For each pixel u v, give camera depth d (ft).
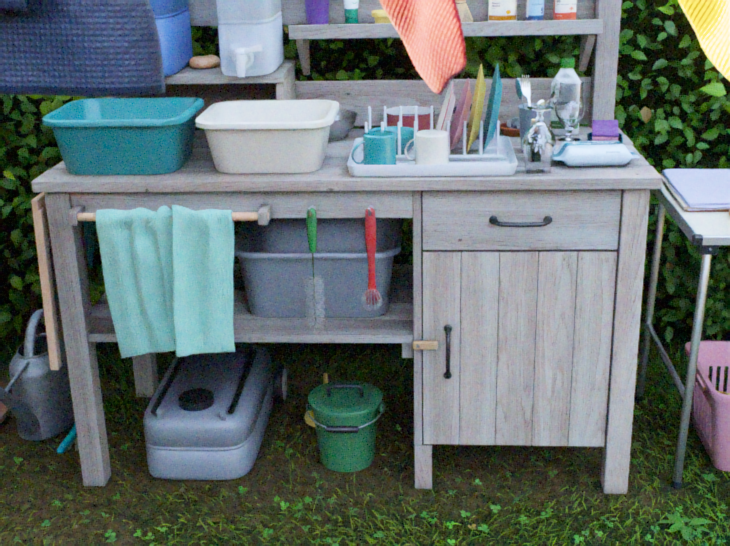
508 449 9.378
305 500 8.655
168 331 8.218
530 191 7.812
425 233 7.984
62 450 9.094
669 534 8.080
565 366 8.297
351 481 8.922
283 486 8.872
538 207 7.852
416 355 8.350
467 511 8.442
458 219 7.927
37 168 10.817
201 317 8.088
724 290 10.964
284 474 9.058
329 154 8.580
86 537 8.230
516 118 9.105
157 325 8.164
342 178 7.817
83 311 8.384
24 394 9.569
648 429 9.672
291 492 8.778
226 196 7.986
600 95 9.180
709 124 10.754
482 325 8.221
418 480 8.755
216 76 8.705
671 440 9.468
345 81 9.496
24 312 11.978
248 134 7.850
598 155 7.869
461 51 2.663
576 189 7.695
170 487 8.904
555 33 8.710
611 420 8.401
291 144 7.870
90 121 7.818
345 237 9.477
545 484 8.804
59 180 7.960
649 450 9.162
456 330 8.251
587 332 8.182
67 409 9.913
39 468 9.237
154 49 2.906
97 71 2.876
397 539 8.095
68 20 2.842
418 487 8.779
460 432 8.568
